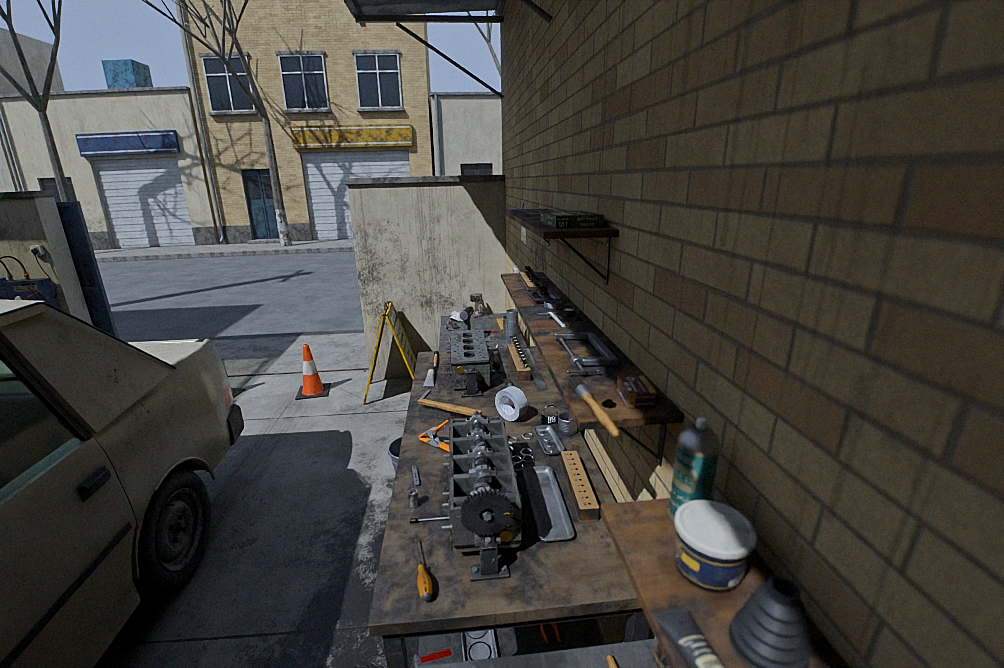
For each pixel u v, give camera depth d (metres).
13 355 1.395
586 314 1.568
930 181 0.403
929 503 0.418
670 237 0.926
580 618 1.004
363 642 1.781
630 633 1.054
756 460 0.682
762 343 0.657
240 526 2.408
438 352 2.370
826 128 0.518
